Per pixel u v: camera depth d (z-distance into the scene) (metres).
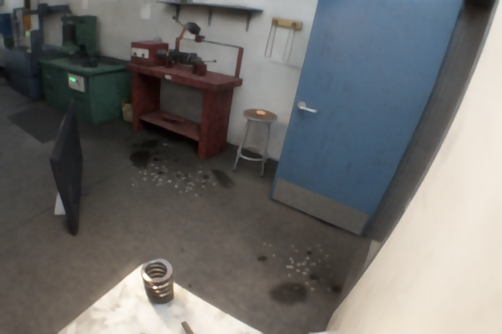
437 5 1.318
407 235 0.923
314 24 1.751
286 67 2.734
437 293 0.470
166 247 1.950
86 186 2.350
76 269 1.607
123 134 3.316
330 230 2.400
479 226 0.427
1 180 2.150
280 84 2.854
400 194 2.072
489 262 0.342
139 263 1.778
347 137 2.035
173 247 1.963
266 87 2.945
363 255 2.182
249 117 2.616
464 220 0.505
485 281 0.328
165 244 1.972
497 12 0.622
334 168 2.203
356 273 2.004
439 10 1.327
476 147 0.583
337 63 1.815
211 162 3.061
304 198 2.469
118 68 3.318
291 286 1.833
